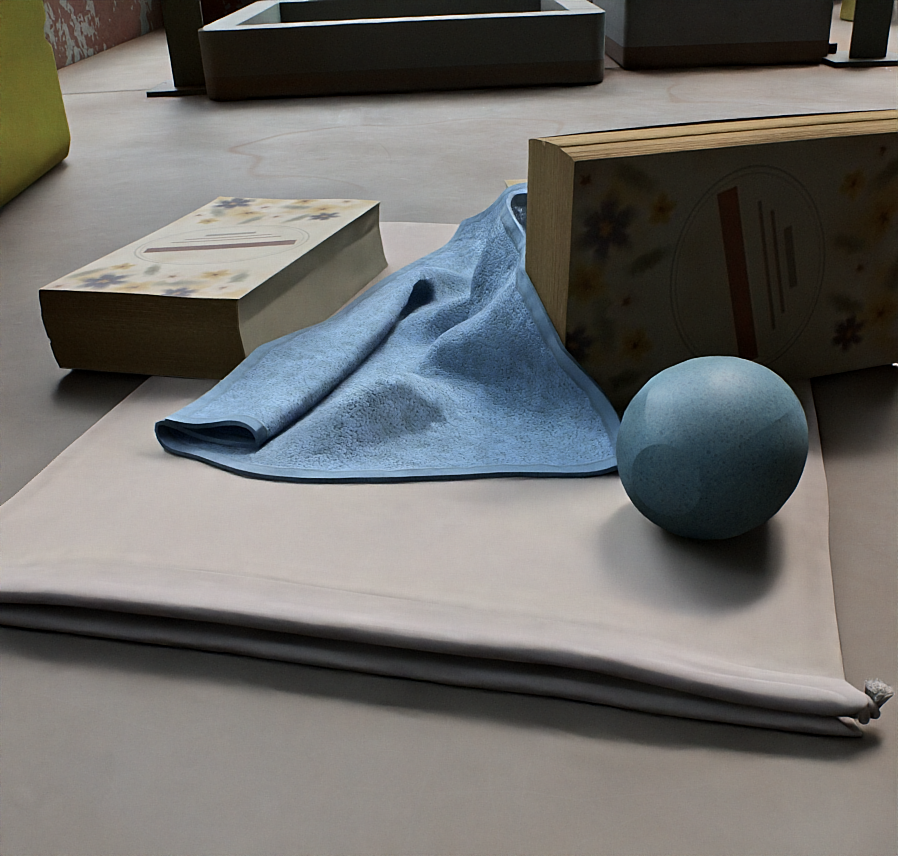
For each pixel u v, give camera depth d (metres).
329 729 0.270
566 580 0.305
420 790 0.250
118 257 0.515
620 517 0.341
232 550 0.325
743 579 0.314
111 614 0.309
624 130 0.402
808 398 0.428
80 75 1.538
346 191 0.801
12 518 0.363
